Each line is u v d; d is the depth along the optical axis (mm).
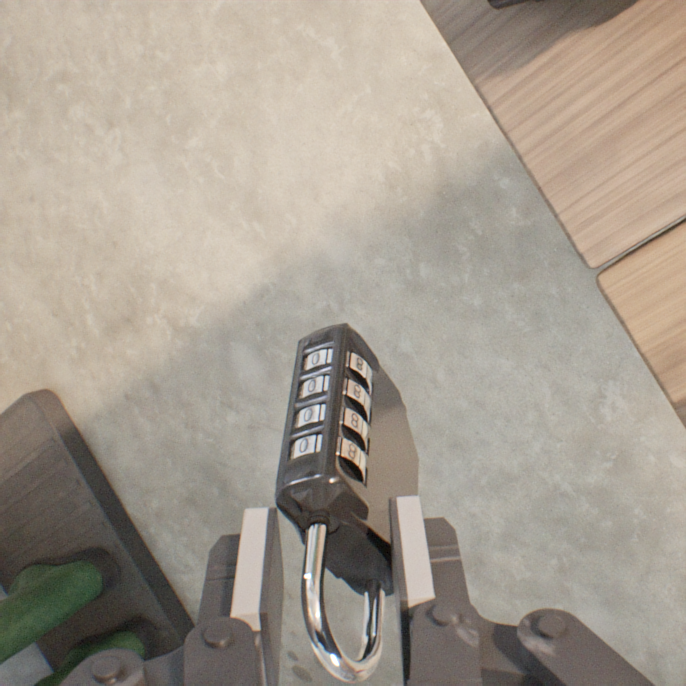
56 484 1572
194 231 1353
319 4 1178
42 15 1387
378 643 208
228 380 1392
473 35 270
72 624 1645
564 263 1118
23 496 1618
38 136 1449
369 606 215
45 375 1573
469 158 1139
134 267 1422
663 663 1187
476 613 175
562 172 268
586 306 1118
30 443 1577
